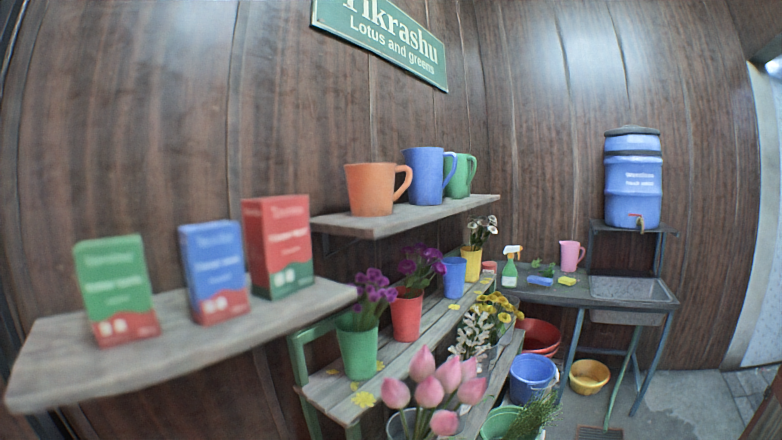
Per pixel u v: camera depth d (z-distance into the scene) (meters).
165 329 0.252
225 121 0.458
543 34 1.466
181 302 0.334
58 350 0.129
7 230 0.125
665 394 0.846
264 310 0.342
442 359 1.303
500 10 1.611
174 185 0.385
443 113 1.213
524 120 1.640
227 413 0.423
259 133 0.521
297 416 0.574
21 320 0.126
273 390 0.522
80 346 0.157
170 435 0.305
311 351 0.630
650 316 0.868
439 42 1.165
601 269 1.376
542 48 1.490
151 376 0.175
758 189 0.622
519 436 0.649
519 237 1.730
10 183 0.131
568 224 1.523
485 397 0.774
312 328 0.583
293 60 0.573
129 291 0.212
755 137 0.606
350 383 0.566
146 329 0.223
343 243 0.727
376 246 0.831
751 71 0.524
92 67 0.235
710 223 0.902
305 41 0.594
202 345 0.238
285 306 0.359
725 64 0.677
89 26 0.208
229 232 0.314
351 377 0.576
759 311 0.540
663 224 1.046
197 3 0.366
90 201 0.261
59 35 0.164
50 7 0.128
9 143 0.124
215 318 0.288
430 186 0.809
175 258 0.384
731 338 0.692
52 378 0.090
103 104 0.265
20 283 0.137
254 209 0.366
